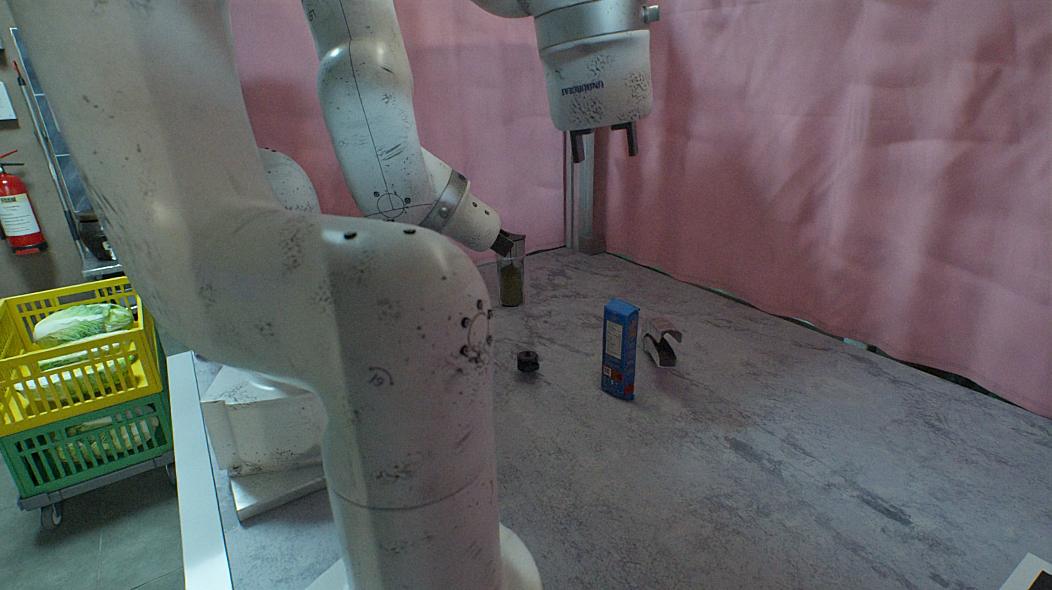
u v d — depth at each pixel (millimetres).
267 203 265
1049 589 387
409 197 506
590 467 519
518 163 1045
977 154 583
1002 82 553
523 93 1008
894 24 614
